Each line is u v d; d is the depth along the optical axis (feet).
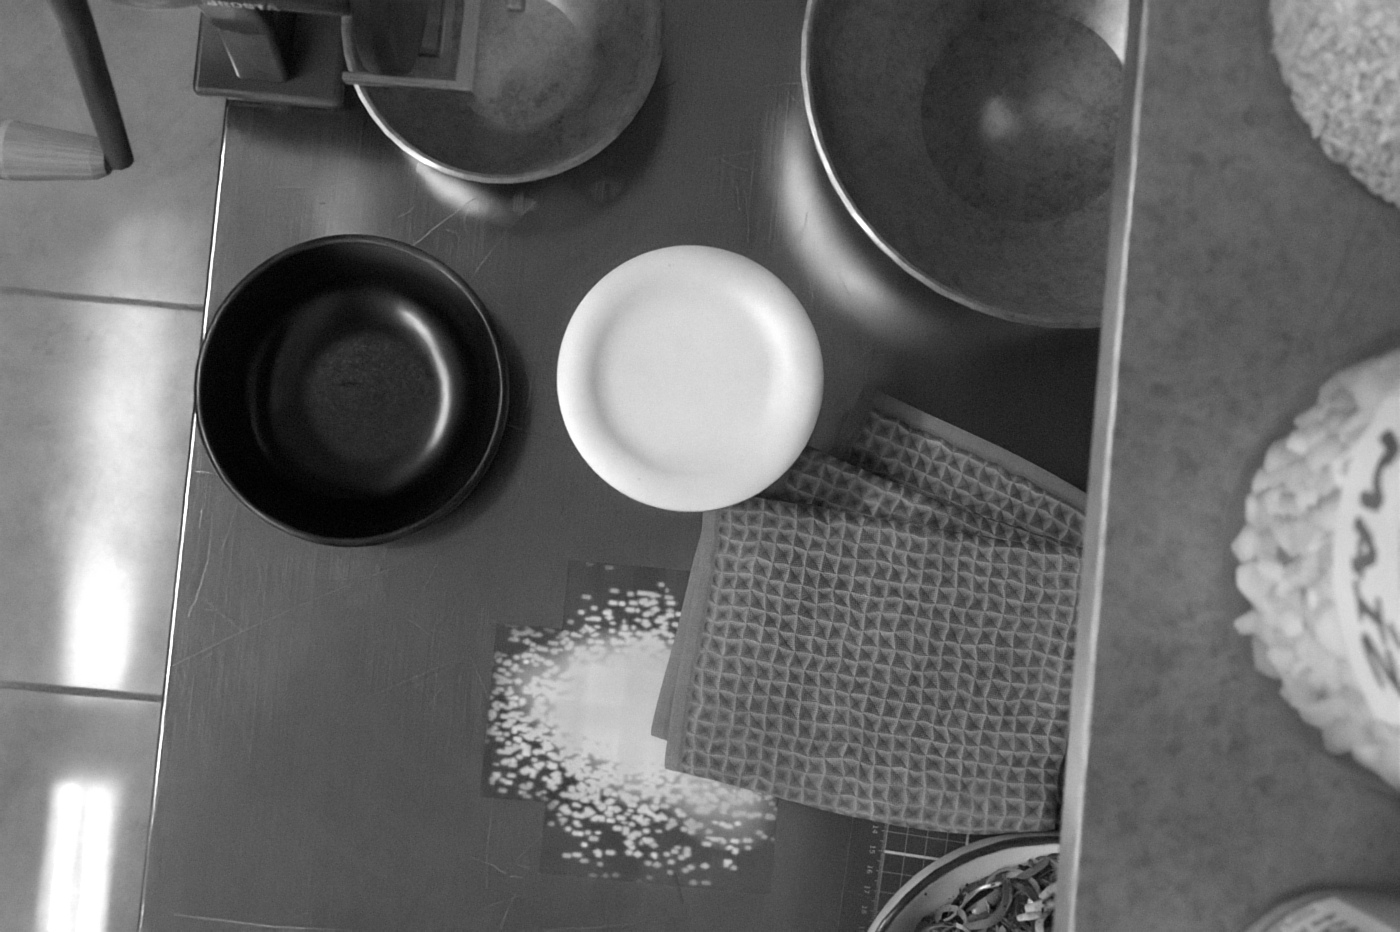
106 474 5.880
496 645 2.910
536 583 2.914
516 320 2.935
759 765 2.840
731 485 2.696
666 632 2.909
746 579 2.853
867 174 2.806
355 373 2.892
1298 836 1.691
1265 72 1.726
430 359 2.890
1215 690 1.698
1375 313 1.715
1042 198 2.931
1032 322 2.577
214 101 5.938
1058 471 2.923
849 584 2.845
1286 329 1.714
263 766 2.901
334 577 2.915
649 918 2.889
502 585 2.914
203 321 2.936
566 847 2.894
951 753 2.822
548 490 2.922
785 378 2.716
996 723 2.826
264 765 2.901
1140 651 1.700
